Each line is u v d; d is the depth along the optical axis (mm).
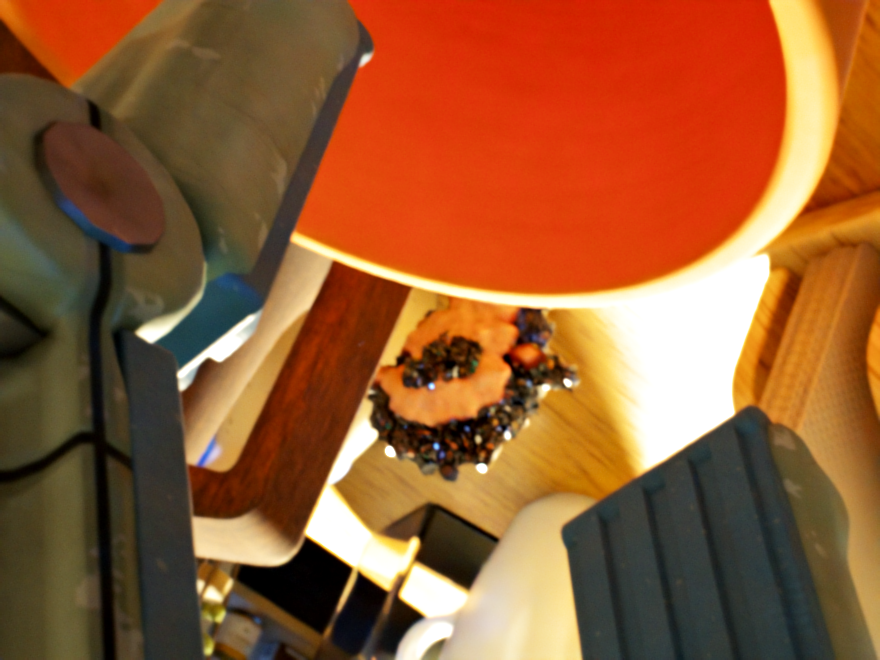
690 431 577
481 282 286
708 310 507
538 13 304
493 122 298
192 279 84
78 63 279
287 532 321
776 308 447
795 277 454
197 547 327
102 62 106
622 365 556
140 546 71
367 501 749
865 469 413
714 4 279
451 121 300
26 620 69
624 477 627
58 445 73
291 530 322
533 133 294
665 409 570
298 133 104
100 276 78
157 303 81
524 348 456
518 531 647
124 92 99
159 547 72
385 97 302
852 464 411
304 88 108
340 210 295
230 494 313
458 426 453
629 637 139
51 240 77
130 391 76
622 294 270
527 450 640
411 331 512
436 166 297
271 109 102
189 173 91
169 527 73
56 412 75
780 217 236
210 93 99
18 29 273
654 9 292
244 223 92
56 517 71
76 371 75
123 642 67
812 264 437
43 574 70
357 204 296
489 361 455
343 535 798
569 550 151
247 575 3432
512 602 621
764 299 451
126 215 82
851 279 424
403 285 351
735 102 260
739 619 131
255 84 103
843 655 125
